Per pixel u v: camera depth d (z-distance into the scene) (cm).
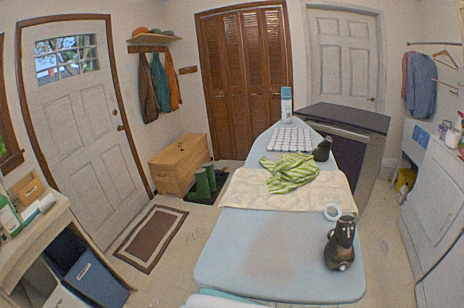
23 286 32.3
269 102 211.0
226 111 232.2
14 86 46.5
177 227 159.2
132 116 166.8
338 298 23.6
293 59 177.1
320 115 126.5
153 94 172.1
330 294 24.9
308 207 47.1
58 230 53.4
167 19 185.8
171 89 205.7
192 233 153.1
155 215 175.7
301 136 91.2
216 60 204.6
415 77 108.2
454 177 50.8
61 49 76.3
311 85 185.2
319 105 157.5
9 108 46.6
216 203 187.7
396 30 113.0
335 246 29.8
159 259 127.0
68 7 63.6
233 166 252.8
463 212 37.6
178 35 195.0
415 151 113.5
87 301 72.4
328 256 30.1
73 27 77.9
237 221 46.3
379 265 92.6
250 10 161.2
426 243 67.8
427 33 86.5
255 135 237.7
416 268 69.3
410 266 78.3
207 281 31.5
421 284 54.1
